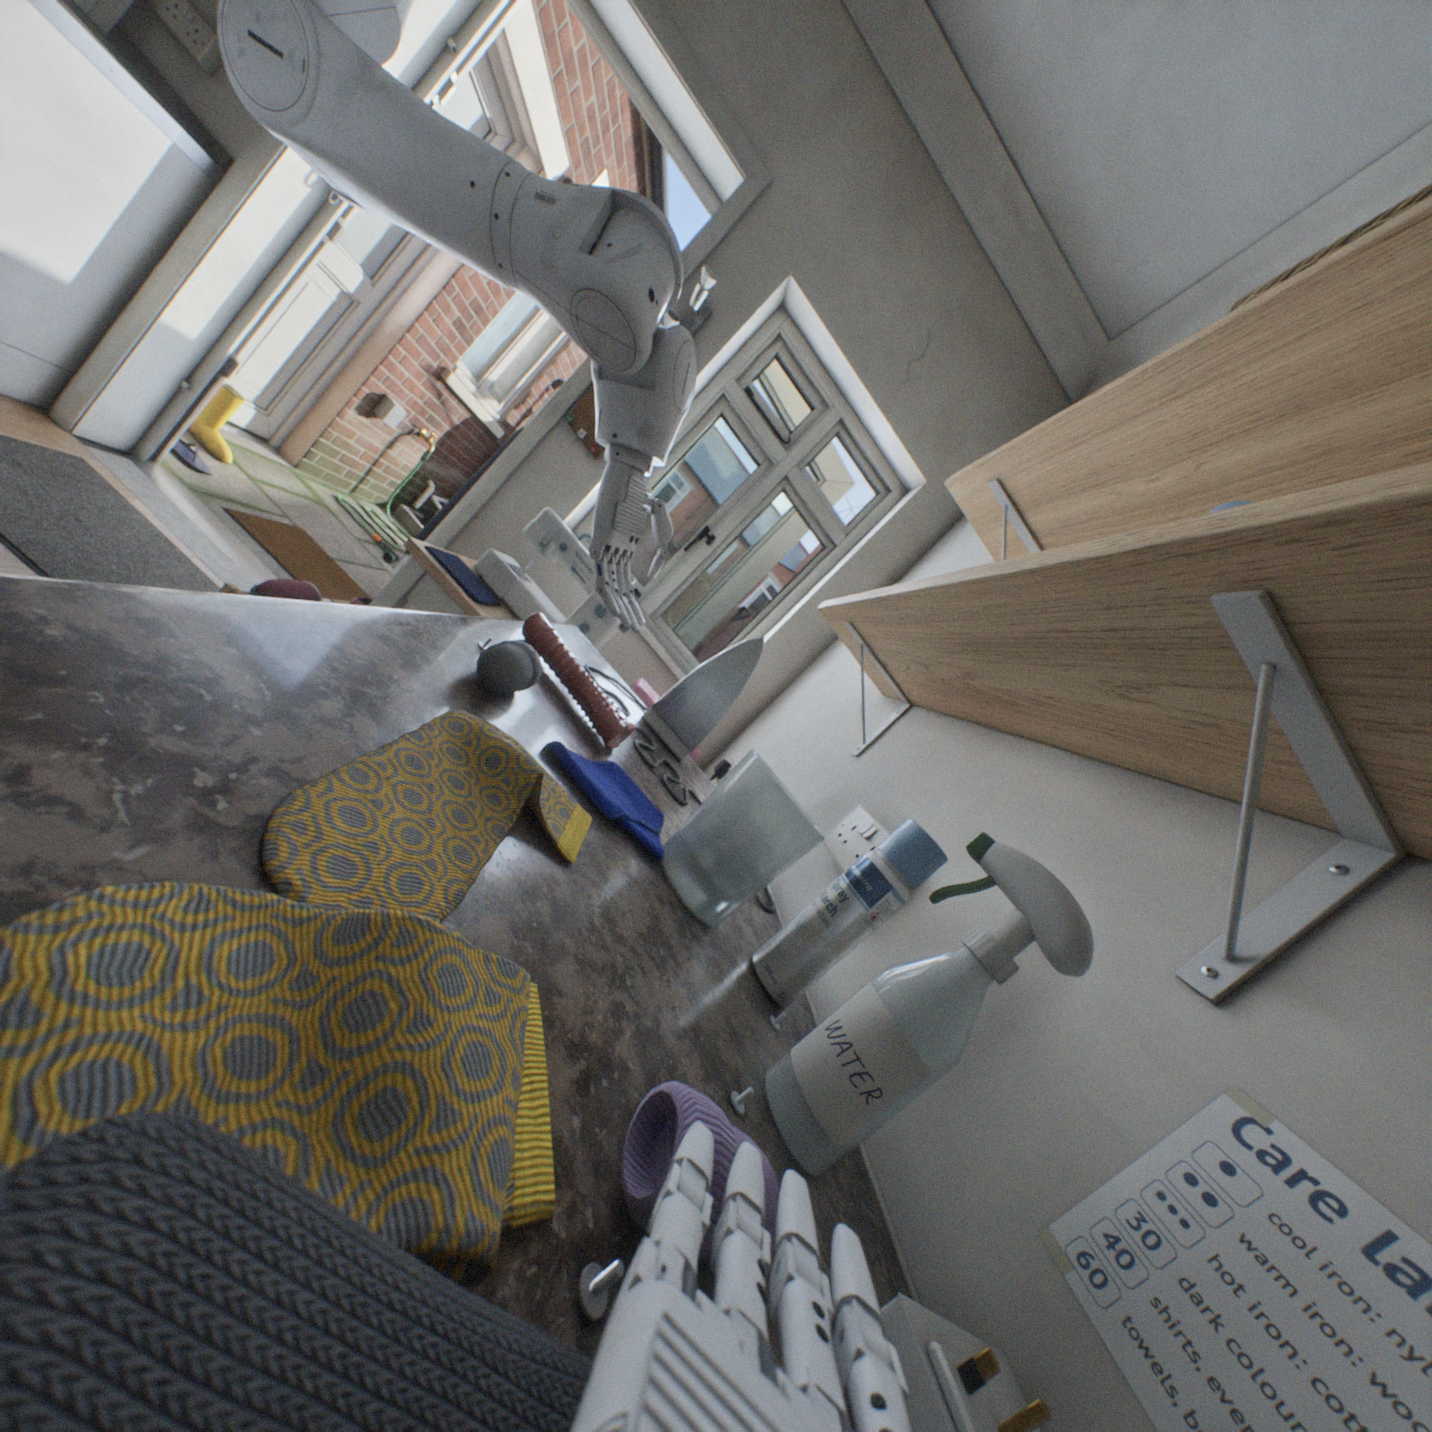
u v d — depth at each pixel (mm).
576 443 1491
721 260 1416
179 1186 73
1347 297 384
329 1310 77
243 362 2112
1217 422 510
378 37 383
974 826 554
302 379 2347
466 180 358
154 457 1619
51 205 1136
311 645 251
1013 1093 342
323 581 1989
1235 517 245
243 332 1522
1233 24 905
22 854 113
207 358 1527
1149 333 1321
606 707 560
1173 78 1004
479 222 369
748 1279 112
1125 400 569
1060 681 451
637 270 372
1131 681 374
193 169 1264
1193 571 273
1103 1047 323
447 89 1469
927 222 1424
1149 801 423
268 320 1566
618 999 261
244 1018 123
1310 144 925
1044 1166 302
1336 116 883
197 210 1328
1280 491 506
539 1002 207
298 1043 127
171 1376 62
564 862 312
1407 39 785
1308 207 972
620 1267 147
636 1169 185
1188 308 1220
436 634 390
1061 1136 306
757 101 1346
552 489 1513
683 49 1301
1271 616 250
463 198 363
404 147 355
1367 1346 193
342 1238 84
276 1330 71
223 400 1920
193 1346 64
